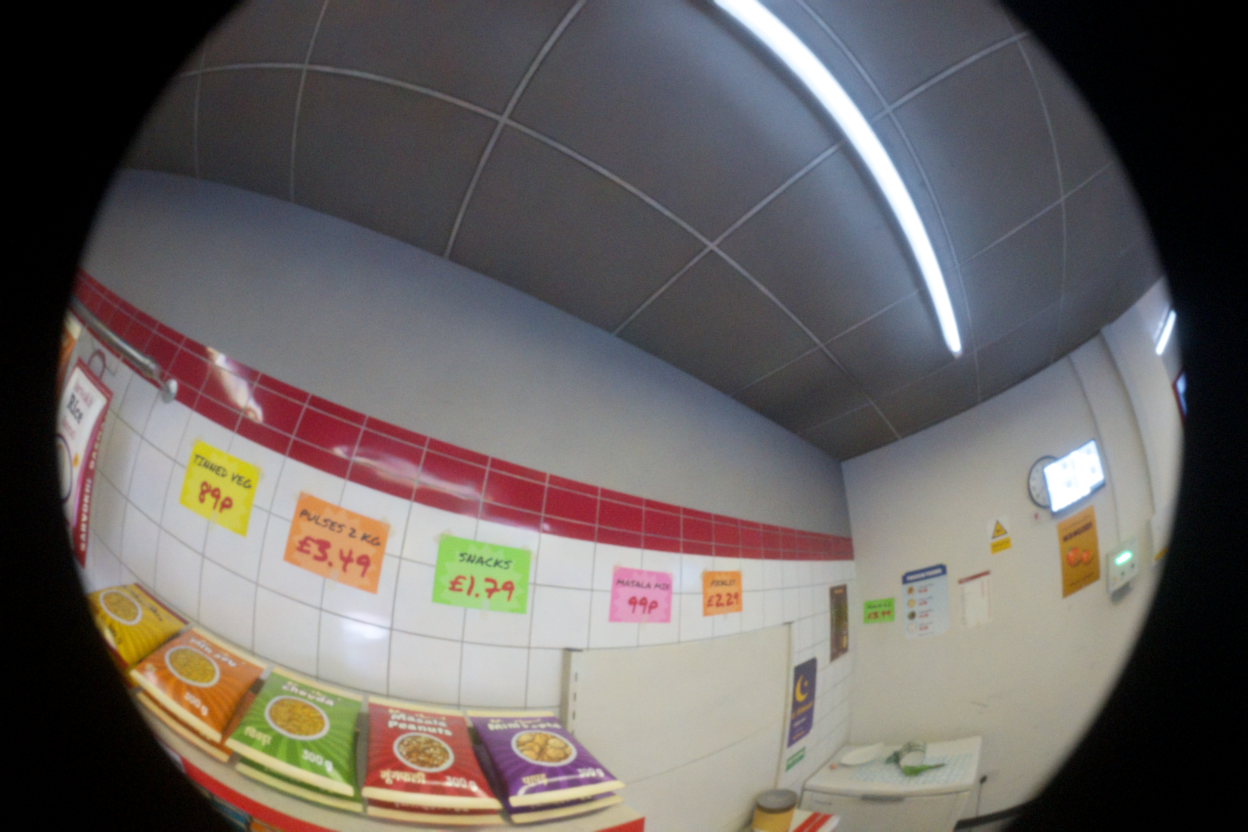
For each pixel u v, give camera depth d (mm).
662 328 1120
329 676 366
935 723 784
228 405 405
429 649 518
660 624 846
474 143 576
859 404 1426
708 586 994
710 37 359
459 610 590
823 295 912
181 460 289
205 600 241
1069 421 705
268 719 143
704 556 1032
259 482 421
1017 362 930
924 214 577
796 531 1415
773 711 906
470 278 904
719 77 436
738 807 637
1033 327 721
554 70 441
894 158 482
